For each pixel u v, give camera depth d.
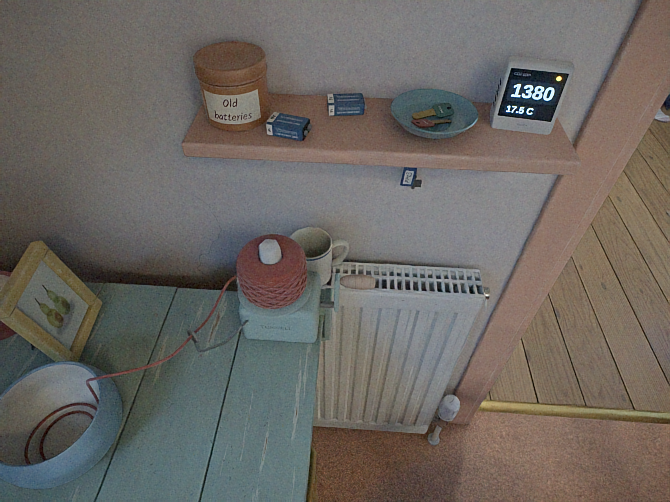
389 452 1.305
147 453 0.545
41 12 0.561
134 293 0.713
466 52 0.562
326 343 0.907
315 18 0.544
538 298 0.893
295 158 0.536
